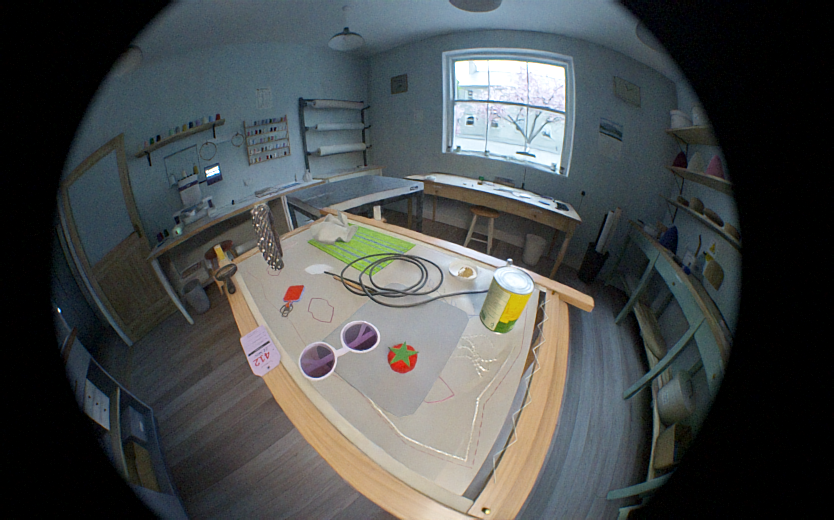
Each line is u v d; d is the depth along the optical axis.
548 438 0.150
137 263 0.748
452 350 0.289
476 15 0.720
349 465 0.146
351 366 0.270
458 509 0.092
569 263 1.797
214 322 1.209
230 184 1.552
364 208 1.176
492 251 2.096
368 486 0.124
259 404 0.757
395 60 1.803
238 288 0.414
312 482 0.460
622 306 1.138
